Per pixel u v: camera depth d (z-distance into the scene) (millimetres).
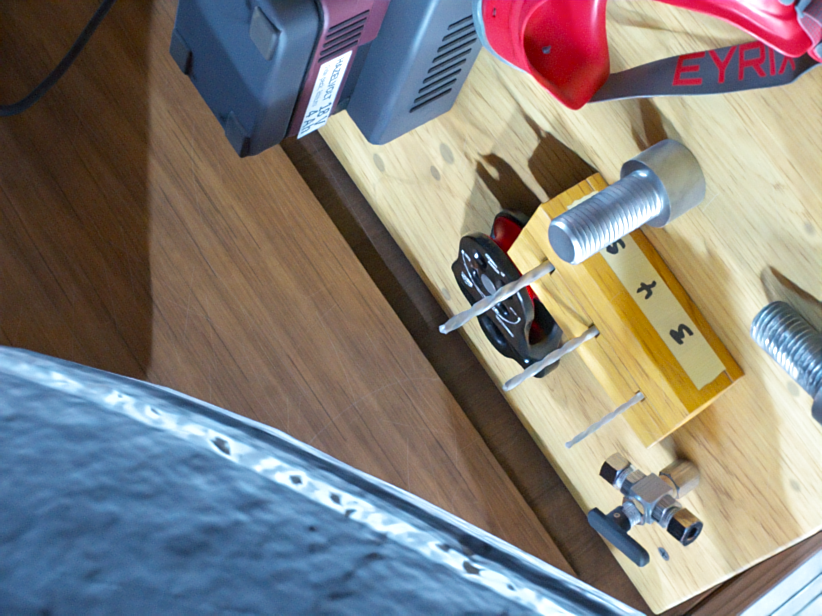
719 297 620
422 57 638
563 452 814
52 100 830
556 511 829
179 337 797
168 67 856
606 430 760
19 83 829
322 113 679
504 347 778
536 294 714
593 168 653
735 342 626
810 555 857
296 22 584
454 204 779
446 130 747
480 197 752
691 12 545
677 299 636
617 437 754
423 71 654
